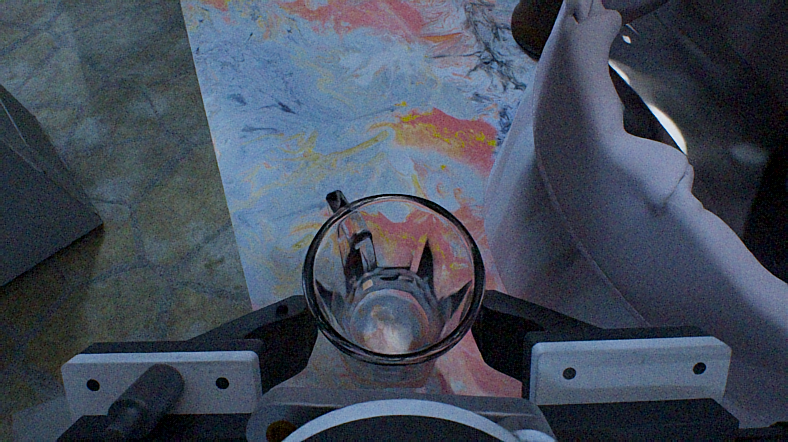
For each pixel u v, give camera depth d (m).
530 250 0.202
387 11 0.374
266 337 0.136
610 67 0.232
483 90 0.334
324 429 0.064
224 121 0.315
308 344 0.151
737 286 0.108
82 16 1.556
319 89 0.331
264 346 0.100
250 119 0.316
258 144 0.306
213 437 0.086
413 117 0.320
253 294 0.255
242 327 0.133
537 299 0.213
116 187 1.226
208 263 1.127
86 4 1.588
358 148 0.306
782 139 0.221
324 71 0.340
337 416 0.066
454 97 0.330
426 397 0.077
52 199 1.001
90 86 1.400
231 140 0.307
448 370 0.238
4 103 1.055
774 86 0.281
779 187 0.222
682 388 0.093
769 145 0.216
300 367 0.148
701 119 0.214
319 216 0.280
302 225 0.277
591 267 0.156
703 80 0.223
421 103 0.327
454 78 0.339
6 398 0.964
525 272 0.214
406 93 0.331
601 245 0.147
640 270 0.135
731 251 0.109
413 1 0.381
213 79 0.333
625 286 0.144
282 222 0.278
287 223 0.278
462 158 0.304
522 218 0.202
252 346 0.097
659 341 0.093
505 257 0.238
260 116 0.317
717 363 0.092
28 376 0.988
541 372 0.092
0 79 1.409
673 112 0.214
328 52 0.349
